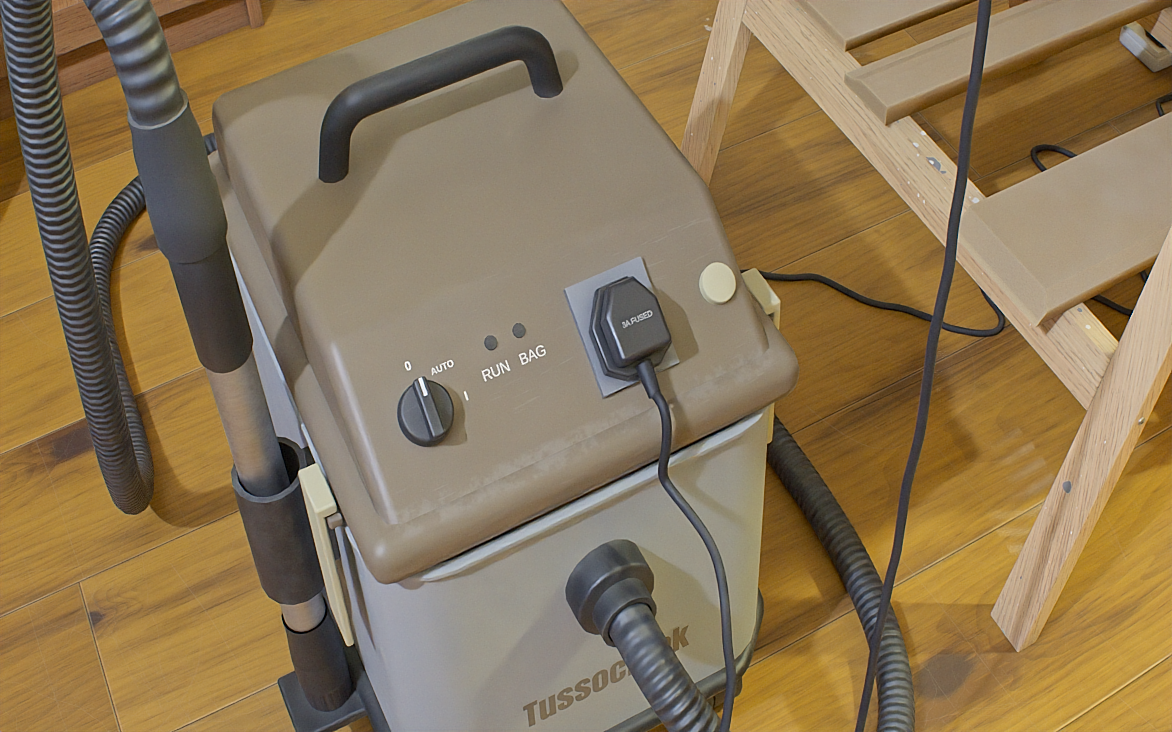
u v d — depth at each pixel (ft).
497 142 3.398
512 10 3.732
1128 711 4.052
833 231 5.371
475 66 3.338
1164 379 3.693
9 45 2.840
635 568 3.256
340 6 6.440
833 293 5.170
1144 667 4.140
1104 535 4.448
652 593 3.481
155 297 5.324
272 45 6.282
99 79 6.186
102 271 5.284
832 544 4.384
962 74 4.496
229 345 3.020
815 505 4.463
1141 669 4.136
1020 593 4.174
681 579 3.505
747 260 5.294
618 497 3.208
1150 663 4.147
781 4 4.871
